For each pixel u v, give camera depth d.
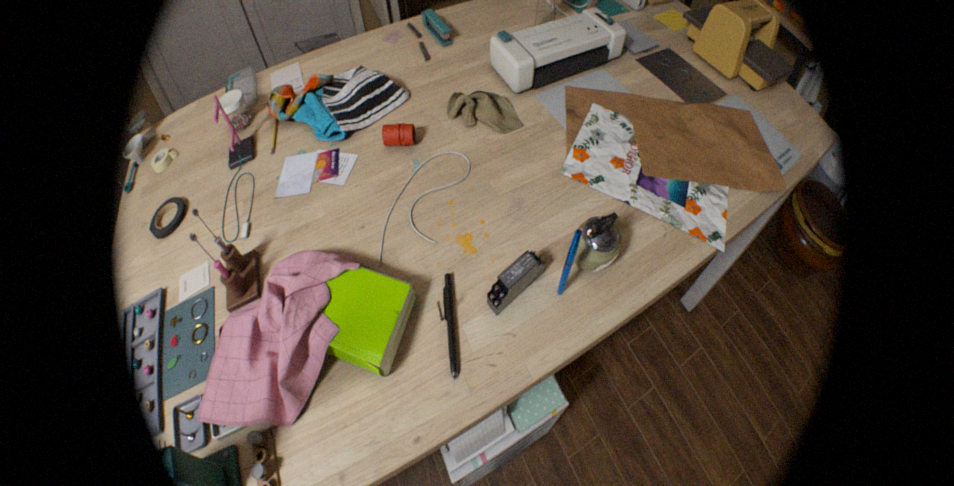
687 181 0.647
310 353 0.456
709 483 1.097
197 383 0.452
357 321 0.465
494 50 0.811
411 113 0.775
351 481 0.396
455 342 0.482
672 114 0.758
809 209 1.565
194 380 0.454
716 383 1.288
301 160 0.699
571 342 0.486
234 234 0.601
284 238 0.594
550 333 0.494
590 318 0.505
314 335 0.451
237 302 0.513
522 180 0.657
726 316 1.440
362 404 0.446
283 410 0.436
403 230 0.598
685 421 1.221
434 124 0.752
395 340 0.470
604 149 0.692
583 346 0.484
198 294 0.532
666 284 0.531
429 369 0.470
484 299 0.525
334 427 0.429
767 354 1.333
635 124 0.732
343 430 0.428
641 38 0.943
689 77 0.847
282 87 0.734
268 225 0.611
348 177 0.671
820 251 1.305
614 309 0.511
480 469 0.909
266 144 0.735
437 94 0.812
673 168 0.663
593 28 0.834
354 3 2.250
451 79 0.844
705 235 0.577
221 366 0.456
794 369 1.284
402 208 0.625
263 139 0.745
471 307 0.518
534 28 0.831
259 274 0.555
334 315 0.470
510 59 0.758
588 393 1.298
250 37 2.061
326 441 0.420
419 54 0.914
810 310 1.424
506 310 0.514
